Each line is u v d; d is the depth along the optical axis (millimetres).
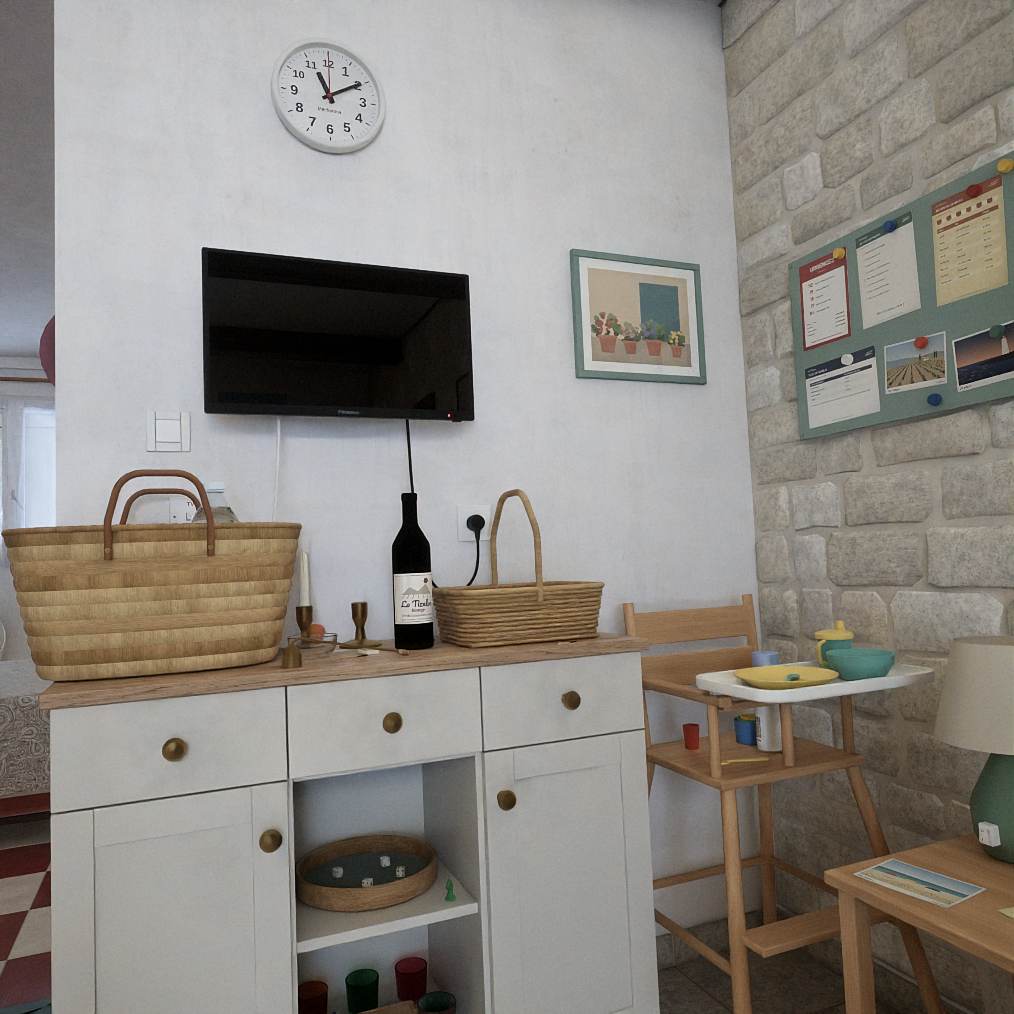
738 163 2165
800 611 1977
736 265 2179
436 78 1875
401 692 1329
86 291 1549
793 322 1958
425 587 1497
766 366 2079
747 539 2120
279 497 1660
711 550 2072
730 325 2155
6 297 4295
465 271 1864
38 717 3008
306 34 1761
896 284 1676
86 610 1222
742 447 2138
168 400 1591
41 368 5508
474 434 1840
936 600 1609
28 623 1237
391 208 1806
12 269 3908
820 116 1878
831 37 1849
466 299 1714
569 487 1925
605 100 2056
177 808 1185
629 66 2094
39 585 1214
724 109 2207
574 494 1929
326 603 1680
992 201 1476
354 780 1644
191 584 1274
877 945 1759
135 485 1556
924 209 1611
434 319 1681
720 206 2174
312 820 1605
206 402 1492
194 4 1672
